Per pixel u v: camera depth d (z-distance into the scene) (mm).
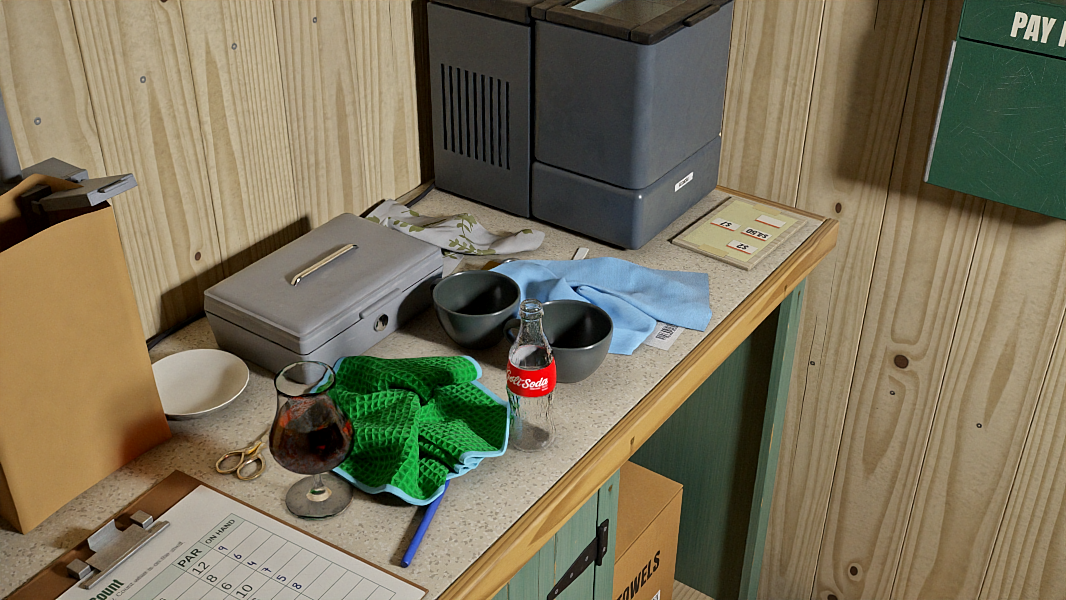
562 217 1615
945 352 1735
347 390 1317
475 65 1584
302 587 1063
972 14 1397
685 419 1969
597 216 1577
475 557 1103
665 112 1501
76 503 1163
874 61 1599
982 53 1407
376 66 1593
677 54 1476
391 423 1220
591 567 1381
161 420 1234
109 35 1226
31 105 1177
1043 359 1648
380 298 1368
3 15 1121
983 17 1391
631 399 1312
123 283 1138
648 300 1461
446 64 1614
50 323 1095
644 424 1295
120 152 1286
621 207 1545
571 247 1600
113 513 1152
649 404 1304
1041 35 1362
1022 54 1381
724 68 1609
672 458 2028
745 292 1504
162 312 1412
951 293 1686
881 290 1751
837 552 2033
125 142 1287
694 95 1556
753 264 1554
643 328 1420
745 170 1798
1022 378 1680
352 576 1075
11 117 1162
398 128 1676
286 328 1290
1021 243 1592
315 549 1104
